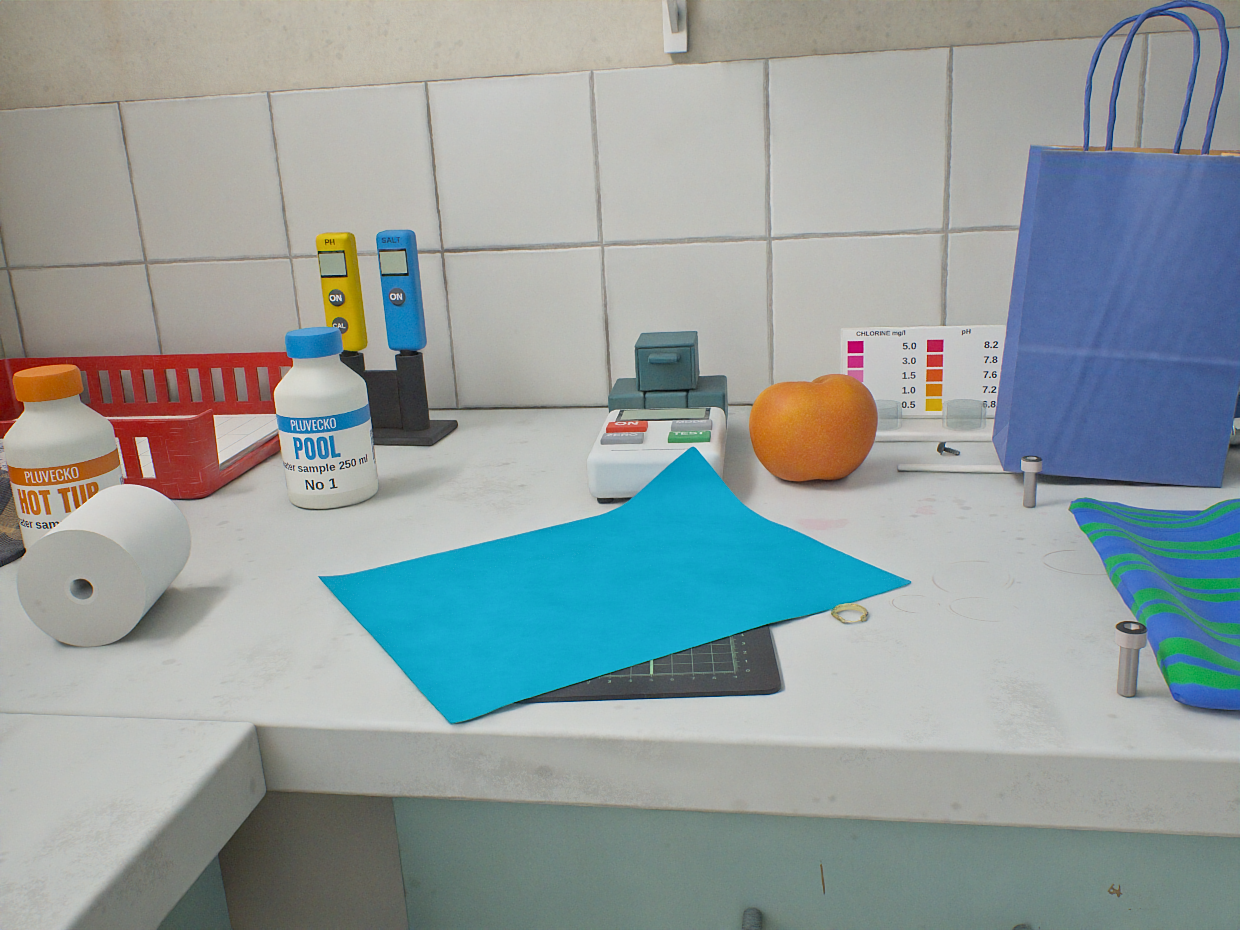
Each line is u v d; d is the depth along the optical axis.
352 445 0.838
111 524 0.633
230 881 0.654
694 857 0.575
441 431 1.015
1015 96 0.954
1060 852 0.541
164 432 0.868
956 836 0.547
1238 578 0.609
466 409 1.124
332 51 1.044
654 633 0.604
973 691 0.533
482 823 0.590
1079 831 0.536
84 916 0.418
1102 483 0.803
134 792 0.491
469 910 0.608
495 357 1.096
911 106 0.970
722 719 0.521
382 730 0.536
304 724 0.543
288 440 0.834
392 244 0.972
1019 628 0.593
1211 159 0.728
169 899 0.472
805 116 0.986
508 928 0.607
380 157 1.058
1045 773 0.487
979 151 0.971
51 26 1.081
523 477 0.894
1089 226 0.761
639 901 0.588
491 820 0.589
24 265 1.150
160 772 0.505
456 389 1.112
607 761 0.521
